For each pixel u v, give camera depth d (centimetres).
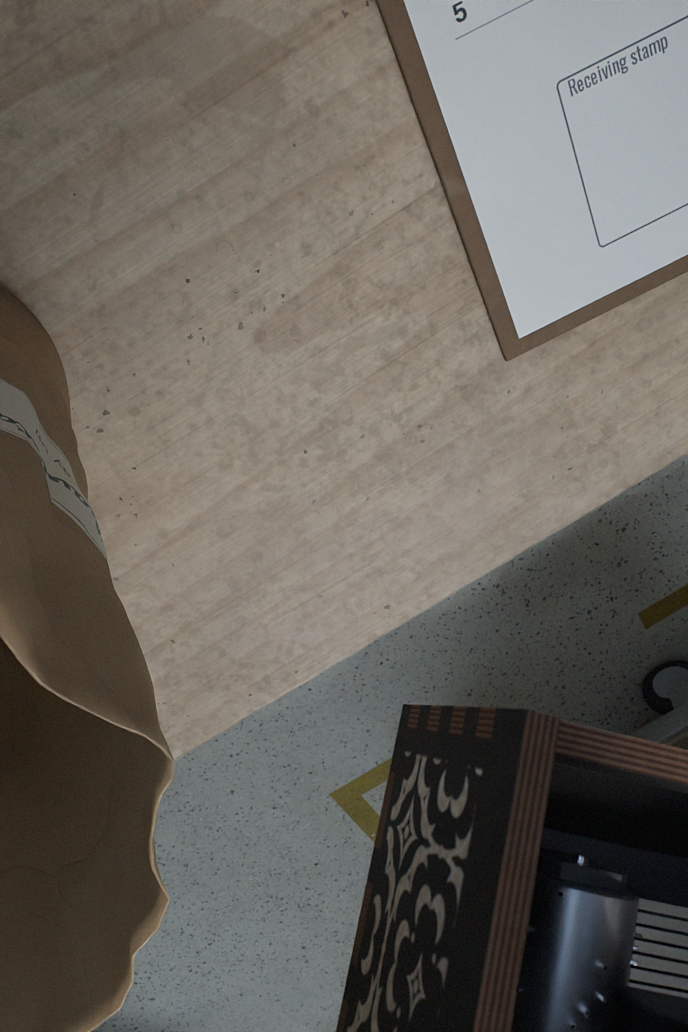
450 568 40.0
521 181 31.5
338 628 40.3
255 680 40.7
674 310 36.0
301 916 182.8
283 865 173.9
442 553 39.5
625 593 158.1
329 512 37.1
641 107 31.2
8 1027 16.9
